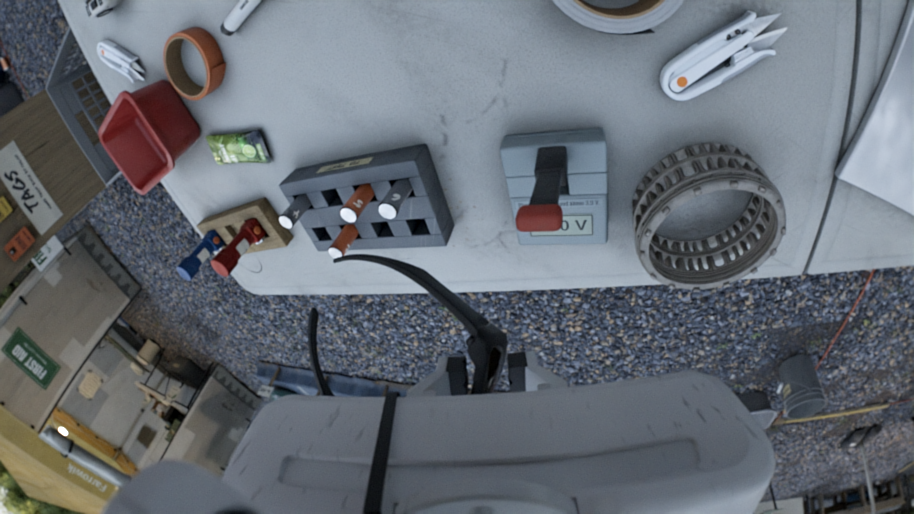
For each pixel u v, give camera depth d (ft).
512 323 5.730
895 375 3.978
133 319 13.960
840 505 8.655
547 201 0.717
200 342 11.733
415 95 1.045
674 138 0.911
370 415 0.452
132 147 1.367
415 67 0.982
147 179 1.440
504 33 0.854
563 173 0.859
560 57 0.860
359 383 8.859
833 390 4.831
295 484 0.347
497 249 1.394
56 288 7.119
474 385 0.552
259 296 7.477
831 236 0.899
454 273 1.551
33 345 6.229
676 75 0.770
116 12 0.971
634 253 1.229
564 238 1.150
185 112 1.255
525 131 1.039
